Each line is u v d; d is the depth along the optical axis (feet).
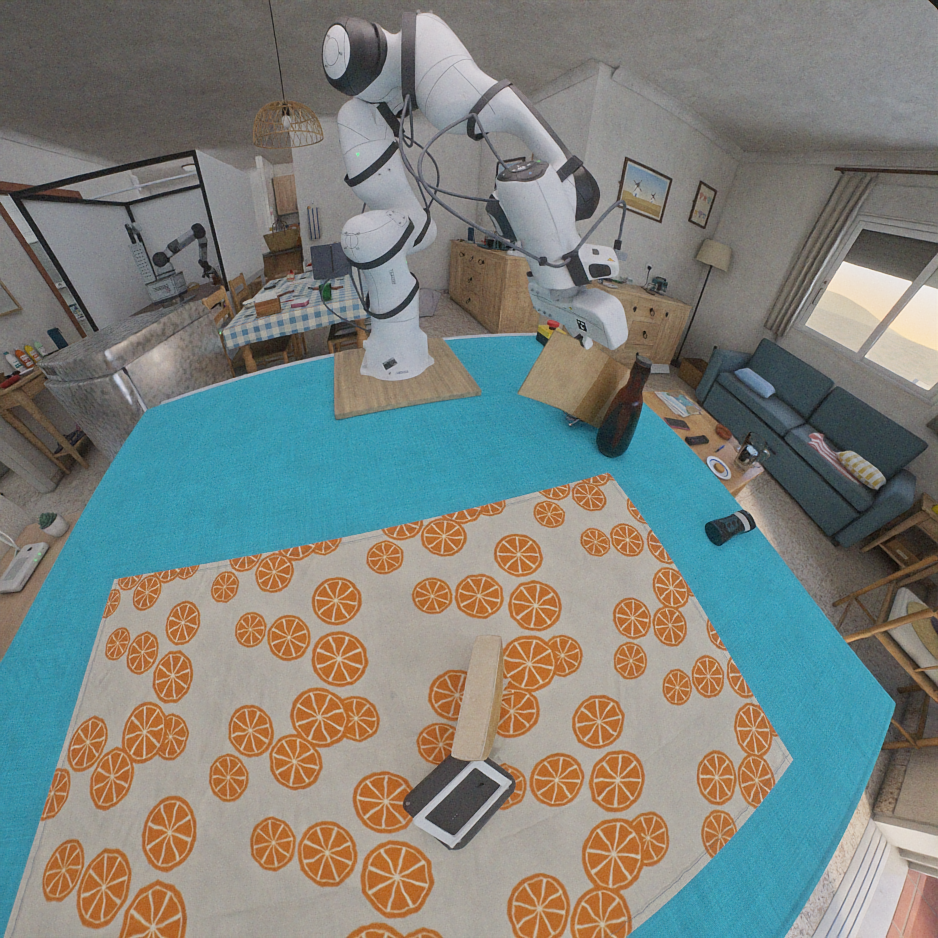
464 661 1.085
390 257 1.596
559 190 0.874
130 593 1.025
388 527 1.501
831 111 2.285
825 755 0.623
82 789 0.461
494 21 2.615
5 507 1.788
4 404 3.019
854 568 3.901
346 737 0.831
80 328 5.051
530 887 0.497
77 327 4.944
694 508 1.666
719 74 2.623
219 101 4.065
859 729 0.652
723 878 0.440
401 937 0.394
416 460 1.822
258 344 5.852
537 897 0.475
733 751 0.721
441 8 2.385
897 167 2.393
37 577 1.648
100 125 3.346
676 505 1.678
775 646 1.005
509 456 1.885
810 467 4.794
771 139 3.731
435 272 12.445
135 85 2.684
